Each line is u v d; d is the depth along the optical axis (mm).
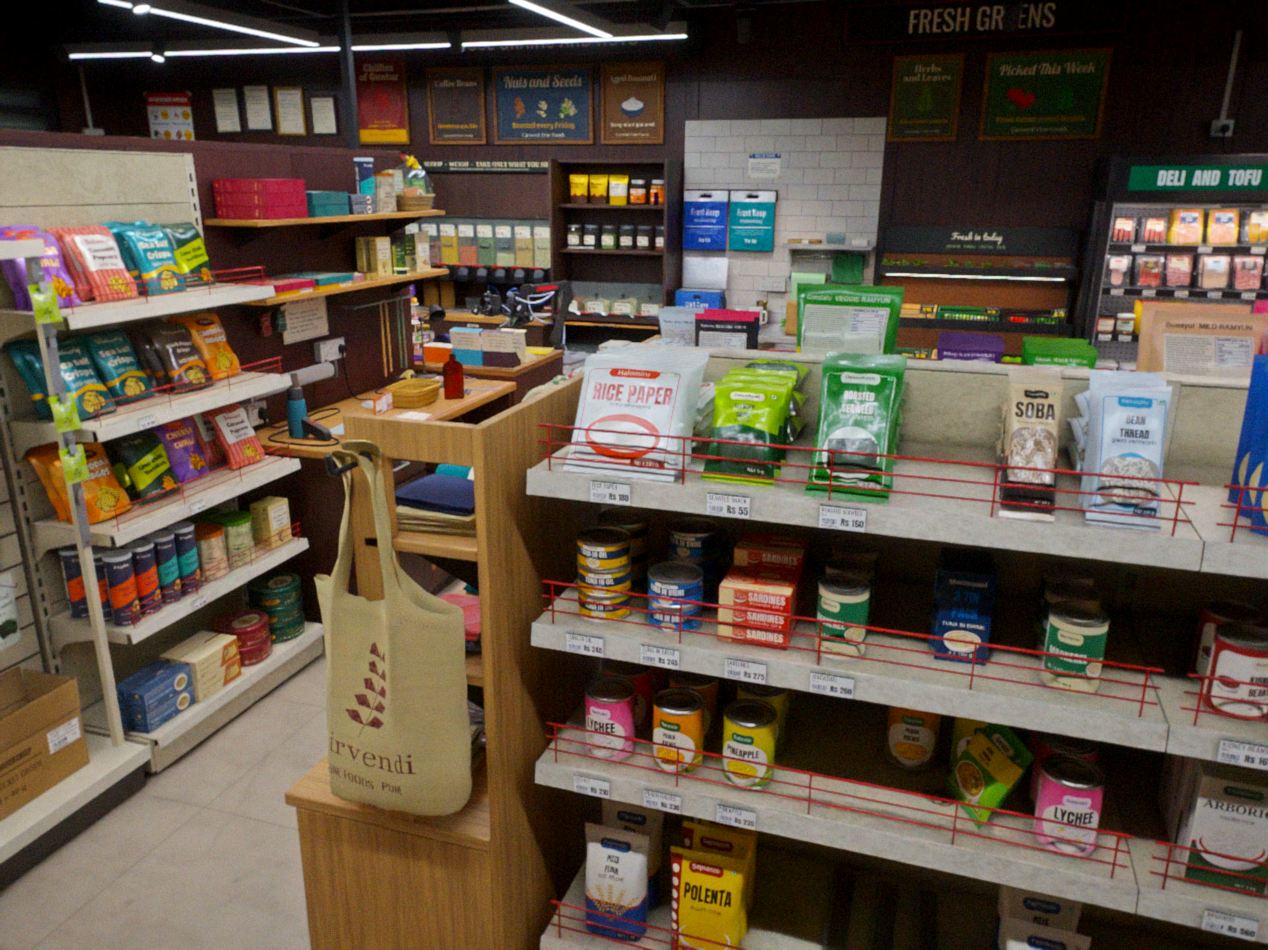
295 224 4008
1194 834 1302
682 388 1405
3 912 2530
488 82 6784
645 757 1588
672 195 6362
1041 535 1210
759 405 1363
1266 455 1166
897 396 1315
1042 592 1449
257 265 3817
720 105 6332
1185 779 1351
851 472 1298
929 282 6202
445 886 1639
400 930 1703
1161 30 5474
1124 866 1319
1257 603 1496
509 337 4858
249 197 3505
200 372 3271
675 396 1400
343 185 4288
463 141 6943
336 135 7273
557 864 1849
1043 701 1286
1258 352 1584
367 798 1553
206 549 3281
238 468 3496
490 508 1415
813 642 1443
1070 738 1455
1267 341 1650
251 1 7183
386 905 1697
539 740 1695
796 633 1374
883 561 1665
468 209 7086
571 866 1929
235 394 3259
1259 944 1649
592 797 2014
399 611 1440
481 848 1589
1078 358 1668
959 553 1412
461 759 1500
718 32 6210
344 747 1542
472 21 6677
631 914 1644
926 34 5824
